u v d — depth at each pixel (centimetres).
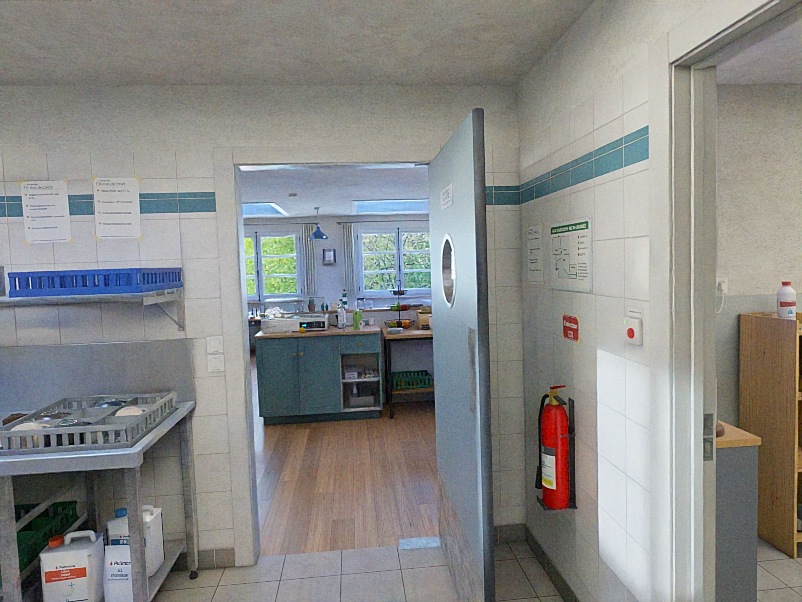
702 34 124.7
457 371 210.2
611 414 178.9
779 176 278.6
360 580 246.2
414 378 513.2
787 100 276.6
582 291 196.3
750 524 174.6
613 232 172.6
